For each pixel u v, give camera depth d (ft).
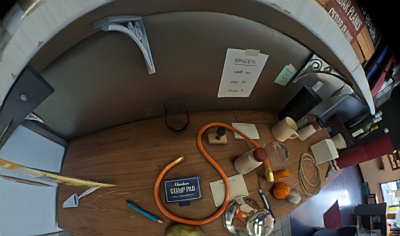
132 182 0.955
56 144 0.981
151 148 1.096
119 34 0.359
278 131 1.053
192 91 0.981
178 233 0.657
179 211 0.853
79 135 1.197
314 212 2.805
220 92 1.008
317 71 0.426
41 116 0.583
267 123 1.226
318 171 0.902
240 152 1.061
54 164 0.922
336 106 1.007
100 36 0.318
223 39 0.492
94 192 0.898
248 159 0.769
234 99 1.130
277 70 0.686
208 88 0.960
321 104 1.055
